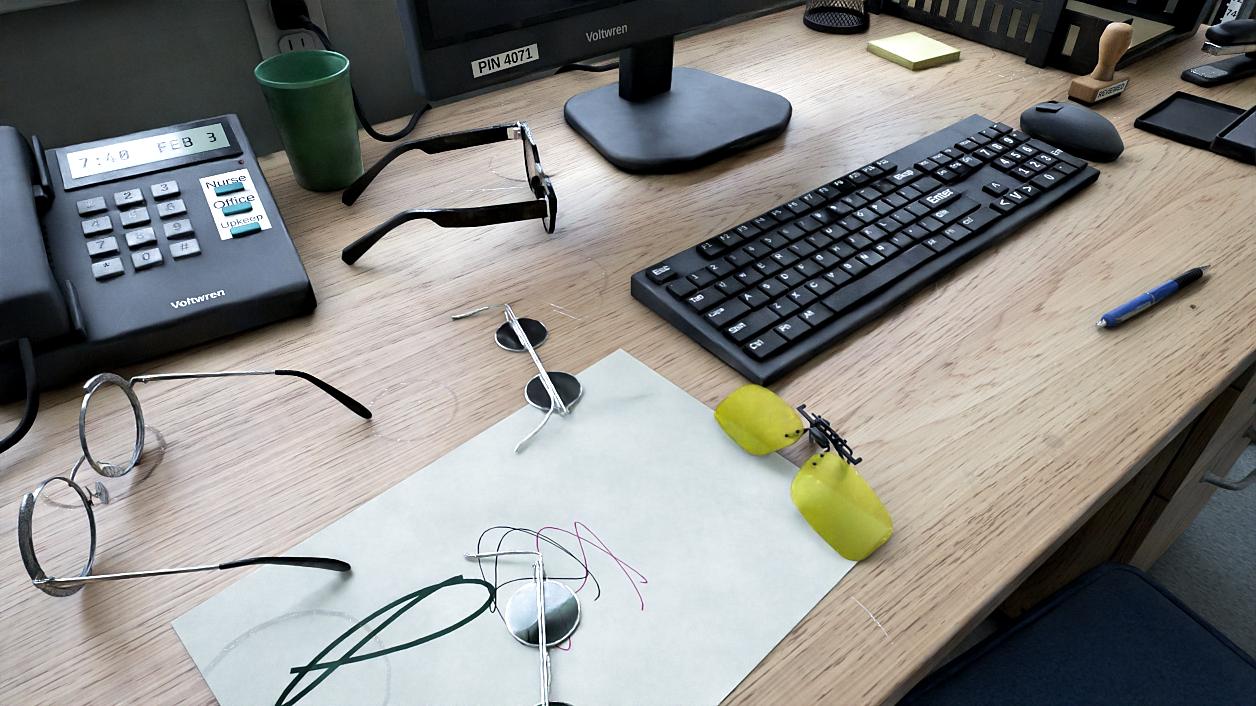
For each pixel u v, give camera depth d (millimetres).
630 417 499
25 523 367
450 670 373
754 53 976
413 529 433
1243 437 1087
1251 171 754
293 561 391
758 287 573
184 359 539
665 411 504
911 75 926
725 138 762
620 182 729
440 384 522
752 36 1021
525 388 516
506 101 863
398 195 708
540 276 615
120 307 531
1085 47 909
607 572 414
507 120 827
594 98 831
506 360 541
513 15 628
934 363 542
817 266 593
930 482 462
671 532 433
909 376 531
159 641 384
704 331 542
